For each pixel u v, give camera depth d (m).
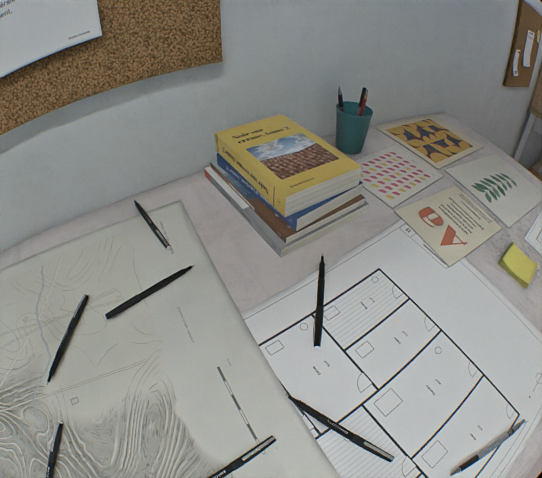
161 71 0.455
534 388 0.296
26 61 0.313
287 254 0.488
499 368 0.332
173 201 0.576
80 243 0.503
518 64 0.995
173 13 0.396
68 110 0.429
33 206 0.492
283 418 0.319
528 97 1.338
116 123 0.493
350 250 0.492
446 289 0.434
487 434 0.270
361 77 0.689
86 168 0.514
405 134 0.770
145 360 0.365
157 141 0.559
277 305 0.426
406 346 0.375
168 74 0.484
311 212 0.471
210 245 0.501
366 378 0.349
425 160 0.684
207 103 0.559
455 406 0.307
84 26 0.334
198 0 0.398
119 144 0.522
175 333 0.394
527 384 0.304
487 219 0.543
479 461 0.247
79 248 0.495
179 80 0.502
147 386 0.341
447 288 0.435
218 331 0.398
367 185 0.606
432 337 0.380
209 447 0.293
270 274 0.462
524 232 0.520
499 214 0.555
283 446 0.295
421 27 0.655
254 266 0.472
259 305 0.426
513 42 0.887
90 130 0.474
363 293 0.436
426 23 0.652
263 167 0.482
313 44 0.573
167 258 0.482
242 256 0.486
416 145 0.732
